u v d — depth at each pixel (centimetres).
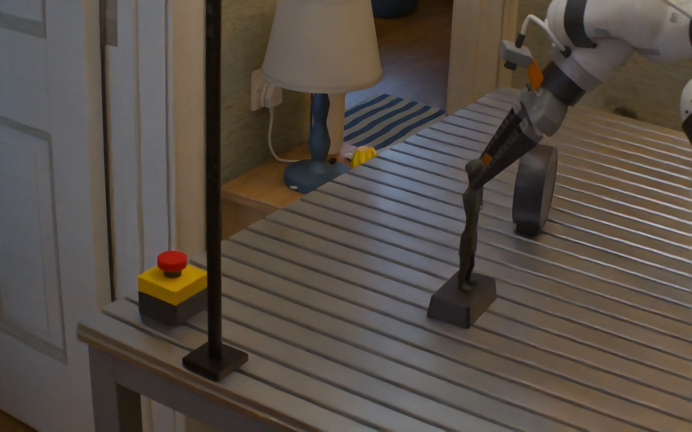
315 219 188.7
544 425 139.6
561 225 189.9
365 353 152.8
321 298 165.3
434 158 212.7
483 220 190.3
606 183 206.2
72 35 224.6
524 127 149.7
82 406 263.5
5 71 240.2
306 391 144.3
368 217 189.4
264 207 237.4
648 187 205.6
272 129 258.1
